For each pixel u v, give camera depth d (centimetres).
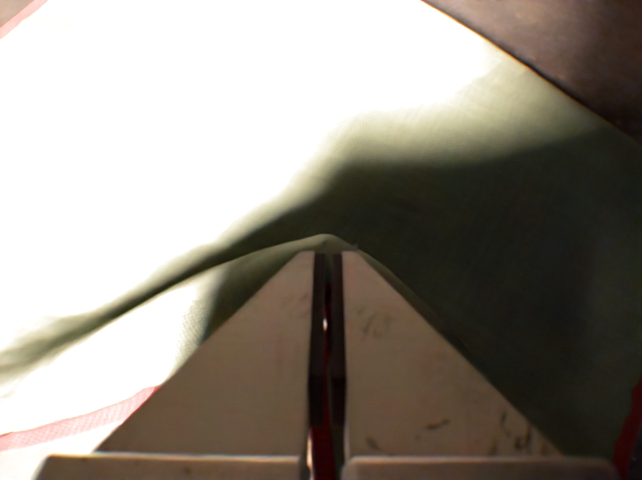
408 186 19.7
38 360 13.6
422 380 7.0
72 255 17.6
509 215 19.4
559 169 19.3
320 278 9.2
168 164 19.3
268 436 6.2
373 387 6.9
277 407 6.6
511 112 19.6
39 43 21.5
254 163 19.6
